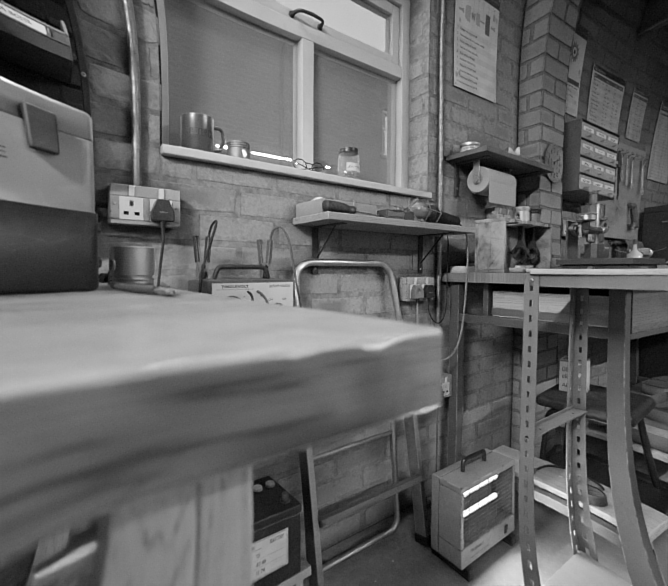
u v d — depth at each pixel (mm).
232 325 200
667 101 2942
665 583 1272
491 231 1424
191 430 123
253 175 1080
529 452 979
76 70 830
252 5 1164
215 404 127
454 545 1172
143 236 920
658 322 1247
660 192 3082
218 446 128
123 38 886
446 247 1587
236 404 131
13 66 783
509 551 1286
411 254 1469
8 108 433
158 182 936
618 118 2545
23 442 99
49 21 821
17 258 431
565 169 1951
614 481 1145
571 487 1178
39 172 450
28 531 102
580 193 1994
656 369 2755
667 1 2482
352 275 1302
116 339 159
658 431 1802
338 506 1302
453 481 1188
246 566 196
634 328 1138
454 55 1566
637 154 2691
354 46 1414
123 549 164
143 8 911
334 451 1206
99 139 861
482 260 1455
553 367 1945
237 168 1053
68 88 822
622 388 1114
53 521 104
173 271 965
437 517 1219
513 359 1922
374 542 1273
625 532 1147
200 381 124
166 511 172
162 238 893
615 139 2126
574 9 1877
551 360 1931
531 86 1821
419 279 1437
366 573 1177
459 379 1559
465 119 1633
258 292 902
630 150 2623
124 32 888
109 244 880
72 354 131
